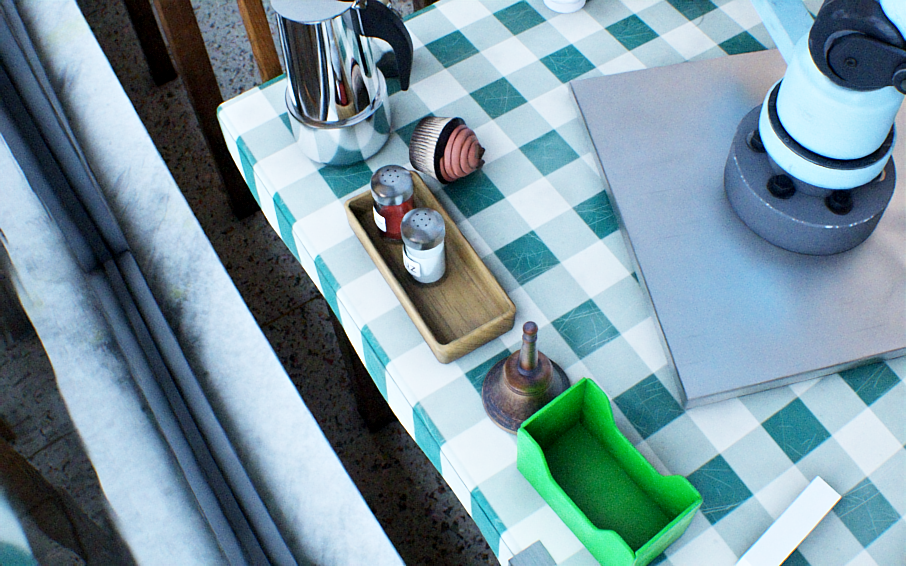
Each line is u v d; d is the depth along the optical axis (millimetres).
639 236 844
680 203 861
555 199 894
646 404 774
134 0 1866
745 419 761
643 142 903
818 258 820
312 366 1663
